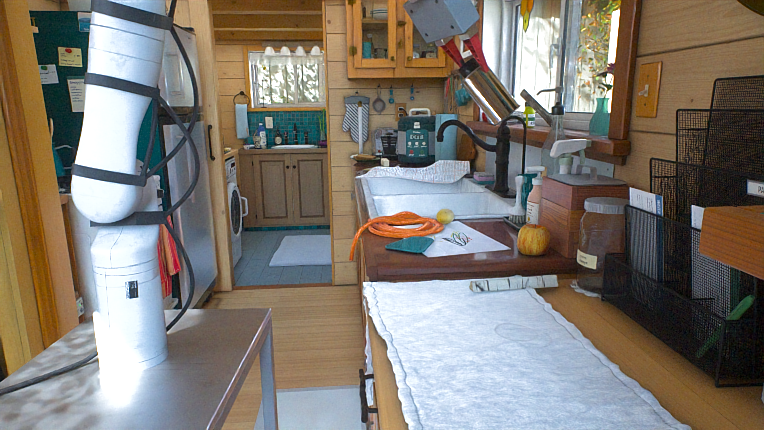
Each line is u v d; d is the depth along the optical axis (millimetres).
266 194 4932
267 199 4940
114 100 683
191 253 2712
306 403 2120
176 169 2522
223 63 5067
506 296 972
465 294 986
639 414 607
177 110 2552
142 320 774
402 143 2755
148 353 788
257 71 5233
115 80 674
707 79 925
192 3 2999
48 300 1745
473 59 904
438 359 737
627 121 1169
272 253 4275
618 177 1226
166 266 2407
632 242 919
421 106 3285
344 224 3418
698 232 743
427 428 582
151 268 778
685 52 981
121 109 689
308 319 2966
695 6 953
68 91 2398
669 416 599
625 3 1148
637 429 580
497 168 1824
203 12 3014
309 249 4334
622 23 1162
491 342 793
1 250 1589
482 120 2433
